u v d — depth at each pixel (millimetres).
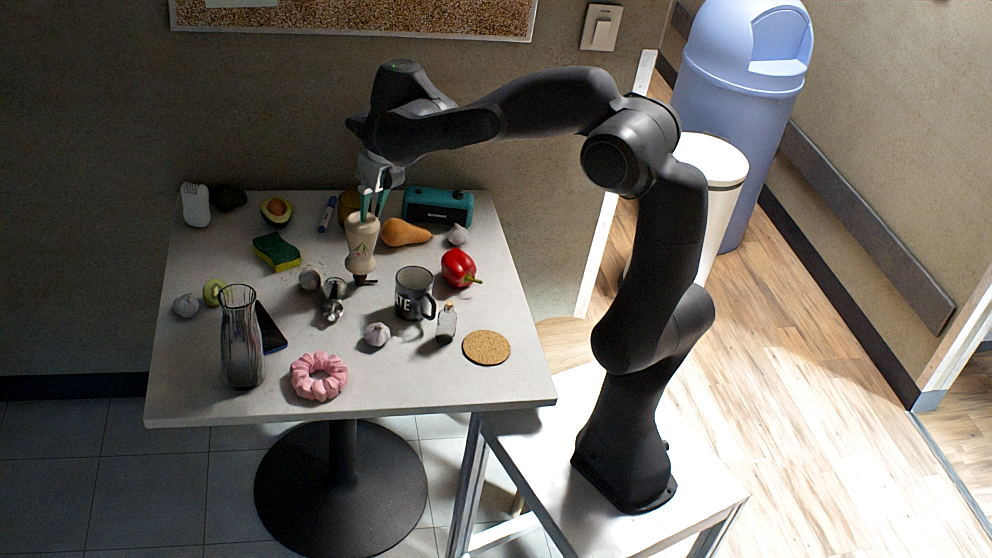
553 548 2172
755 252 3387
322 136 1958
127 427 2286
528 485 1515
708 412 2638
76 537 1994
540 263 2354
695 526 1497
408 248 1906
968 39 2446
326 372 1574
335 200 1993
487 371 1633
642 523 1475
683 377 2751
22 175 1860
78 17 1657
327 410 1501
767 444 2559
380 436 2379
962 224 2506
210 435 2308
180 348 1569
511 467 1567
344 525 2126
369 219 1686
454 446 2401
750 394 2727
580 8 1873
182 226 1860
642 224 1275
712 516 1512
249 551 2043
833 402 2745
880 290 2903
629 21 1917
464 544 1943
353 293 1761
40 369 2247
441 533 2165
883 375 2878
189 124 1868
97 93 1773
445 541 2147
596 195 2234
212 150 1923
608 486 1520
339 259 1843
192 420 1446
